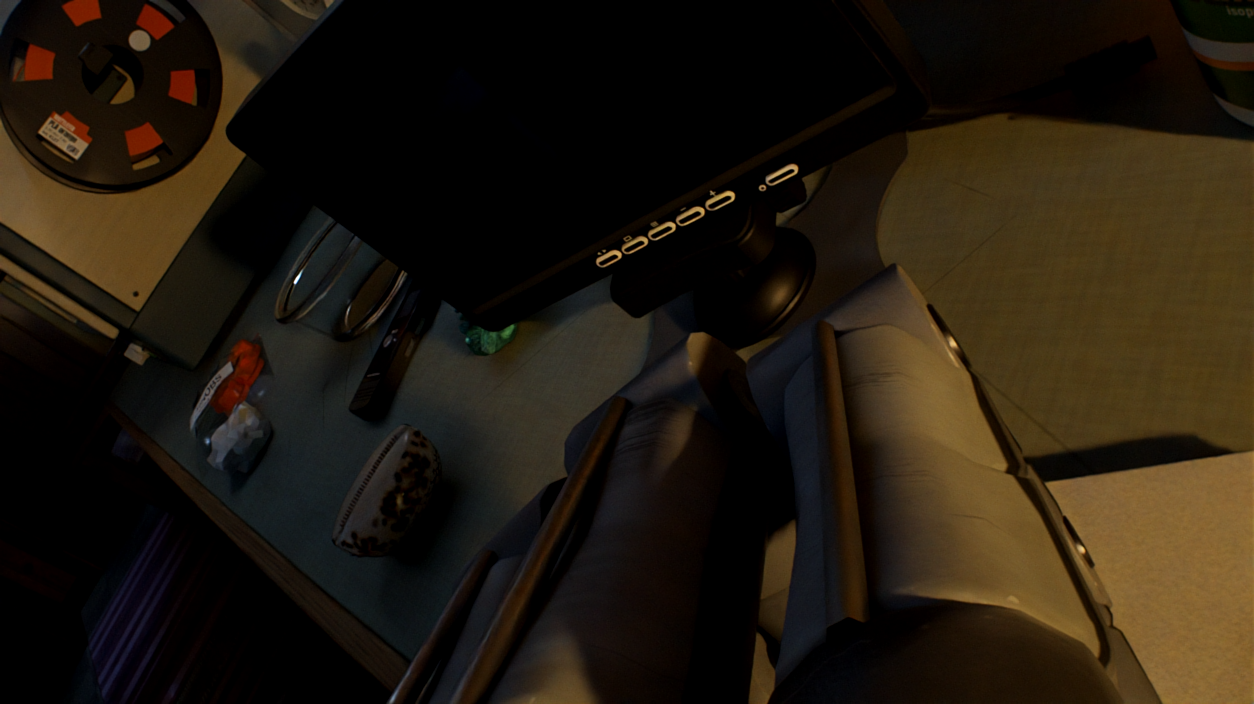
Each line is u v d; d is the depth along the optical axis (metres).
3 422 3.572
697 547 0.065
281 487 0.535
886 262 0.273
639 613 0.055
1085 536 0.165
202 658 2.440
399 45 0.241
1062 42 0.269
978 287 0.241
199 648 2.480
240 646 2.286
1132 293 0.204
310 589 0.428
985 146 0.270
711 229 0.272
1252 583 0.138
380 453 0.379
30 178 0.765
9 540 3.567
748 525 0.068
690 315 0.328
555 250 0.297
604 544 0.063
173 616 2.788
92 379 2.824
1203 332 0.185
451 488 0.386
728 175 0.255
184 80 0.780
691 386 0.082
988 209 0.254
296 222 0.947
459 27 0.233
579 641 0.051
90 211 0.798
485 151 0.267
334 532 0.373
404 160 0.276
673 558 0.062
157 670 2.632
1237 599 0.139
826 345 0.069
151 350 0.864
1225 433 0.170
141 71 0.761
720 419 0.080
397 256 0.308
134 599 3.207
